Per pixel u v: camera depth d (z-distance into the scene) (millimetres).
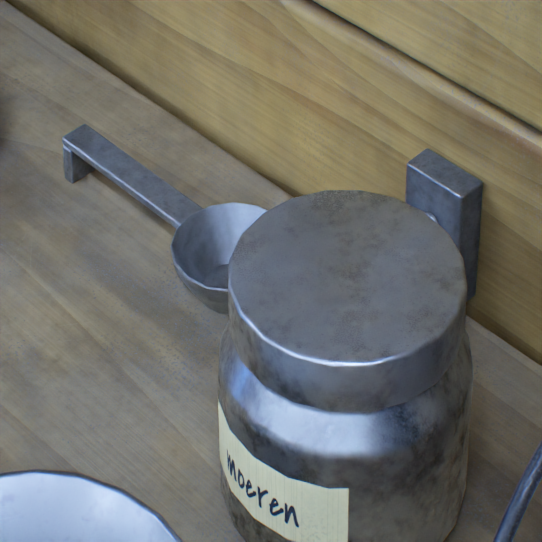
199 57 734
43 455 584
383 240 537
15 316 641
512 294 632
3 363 620
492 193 621
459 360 528
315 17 665
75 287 654
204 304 645
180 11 732
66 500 524
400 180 659
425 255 530
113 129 736
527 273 622
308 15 668
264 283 521
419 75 631
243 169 712
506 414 597
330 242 536
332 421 505
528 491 350
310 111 687
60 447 587
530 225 612
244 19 699
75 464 580
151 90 772
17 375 615
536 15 574
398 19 628
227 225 662
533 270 619
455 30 607
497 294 639
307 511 518
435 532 536
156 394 607
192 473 576
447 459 526
